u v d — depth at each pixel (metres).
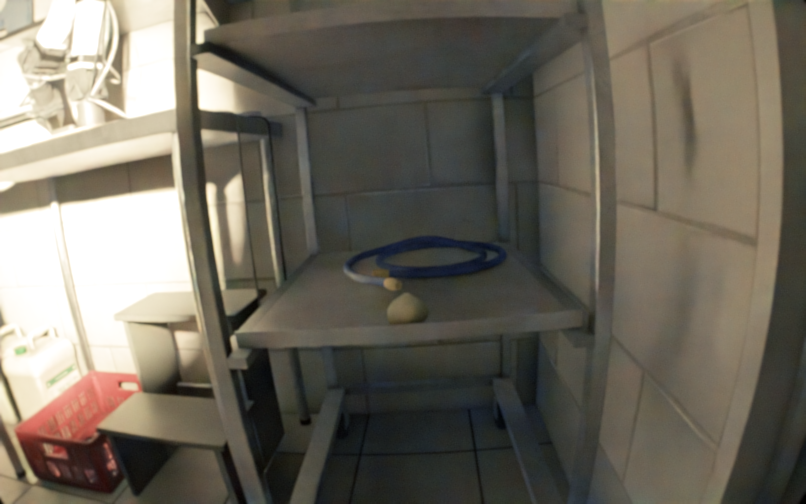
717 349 0.377
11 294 1.288
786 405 0.309
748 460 0.323
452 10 0.460
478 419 1.220
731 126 0.333
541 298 0.651
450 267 0.811
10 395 1.111
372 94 1.106
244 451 0.547
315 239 1.093
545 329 0.537
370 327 0.538
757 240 0.313
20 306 1.295
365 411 1.293
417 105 1.107
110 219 1.206
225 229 1.195
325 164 1.147
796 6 0.238
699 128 0.390
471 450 1.082
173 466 1.019
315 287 0.800
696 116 0.392
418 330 0.538
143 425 0.850
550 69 0.910
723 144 0.351
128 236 1.214
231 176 1.165
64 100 1.132
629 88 0.544
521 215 1.153
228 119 0.788
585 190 0.776
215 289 0.505
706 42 0.345
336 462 1.064
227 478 0.829
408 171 1.143
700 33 0.352
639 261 0.571
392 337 0.540
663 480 0.467
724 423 0.352
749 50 0.284
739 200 0.335
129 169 1.171
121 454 0.854
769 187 0.287
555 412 1.038
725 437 0.344
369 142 1.131
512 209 1.151
